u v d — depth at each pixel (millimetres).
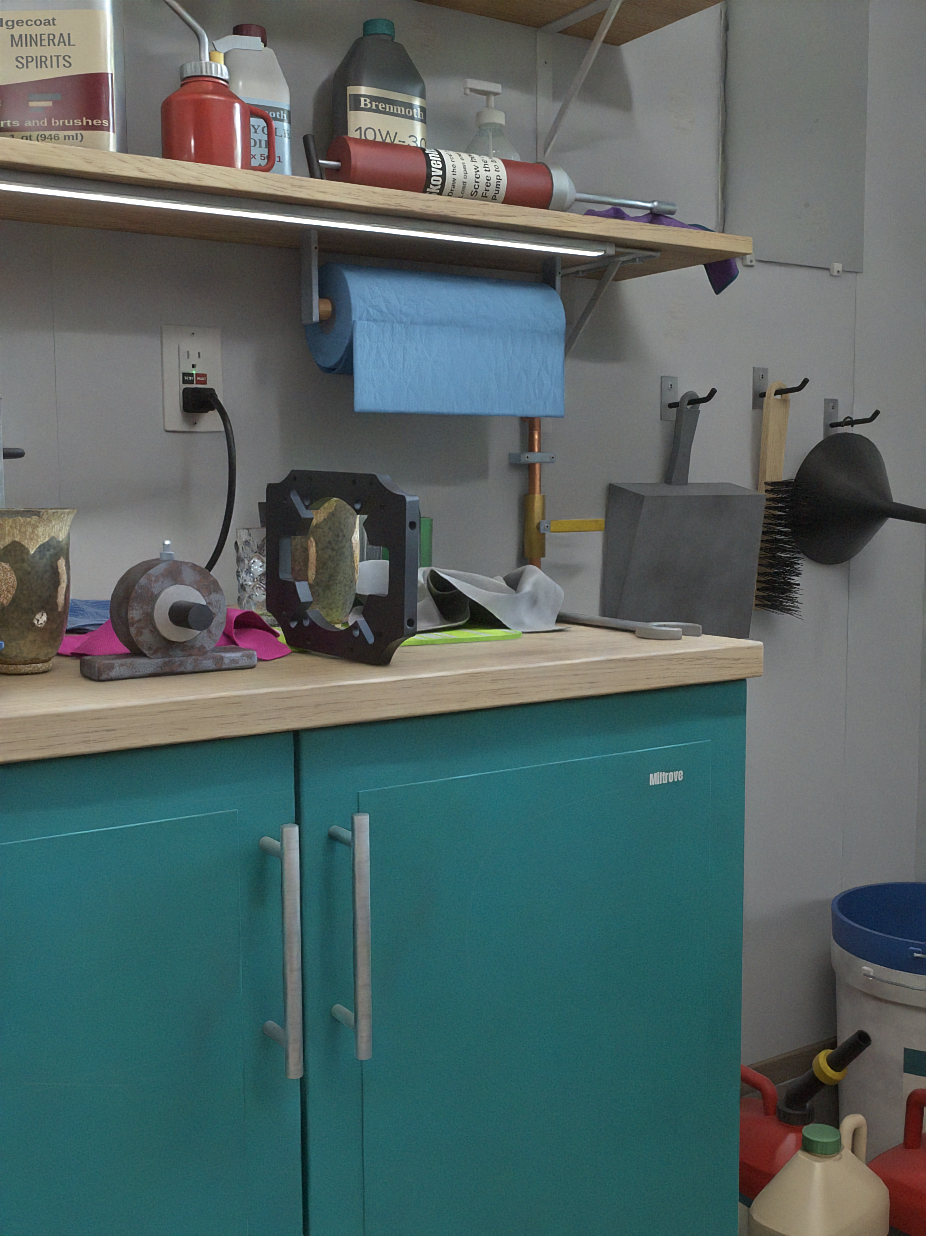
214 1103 894
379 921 953
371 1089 961
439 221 1369
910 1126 1711
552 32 1684
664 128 1807
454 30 1616
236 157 1254
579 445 1773
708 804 1121
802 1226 1465
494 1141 1026
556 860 1036
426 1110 989
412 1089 981
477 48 1636
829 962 2134
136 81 1411
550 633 1198
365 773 938
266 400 1523
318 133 1530
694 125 1835
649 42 1780
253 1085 910
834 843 2116
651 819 1087
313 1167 941
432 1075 989
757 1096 2045
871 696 2133
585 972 1062
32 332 1375
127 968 852
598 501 1798
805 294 1979
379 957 955
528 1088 1040
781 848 2051
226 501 1507
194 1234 894
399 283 1429
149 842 853
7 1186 822
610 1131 1091
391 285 1421
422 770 963
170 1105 876
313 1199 944
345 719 911
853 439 1989
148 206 1287
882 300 2069
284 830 860
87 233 1396
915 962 1829
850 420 1994
